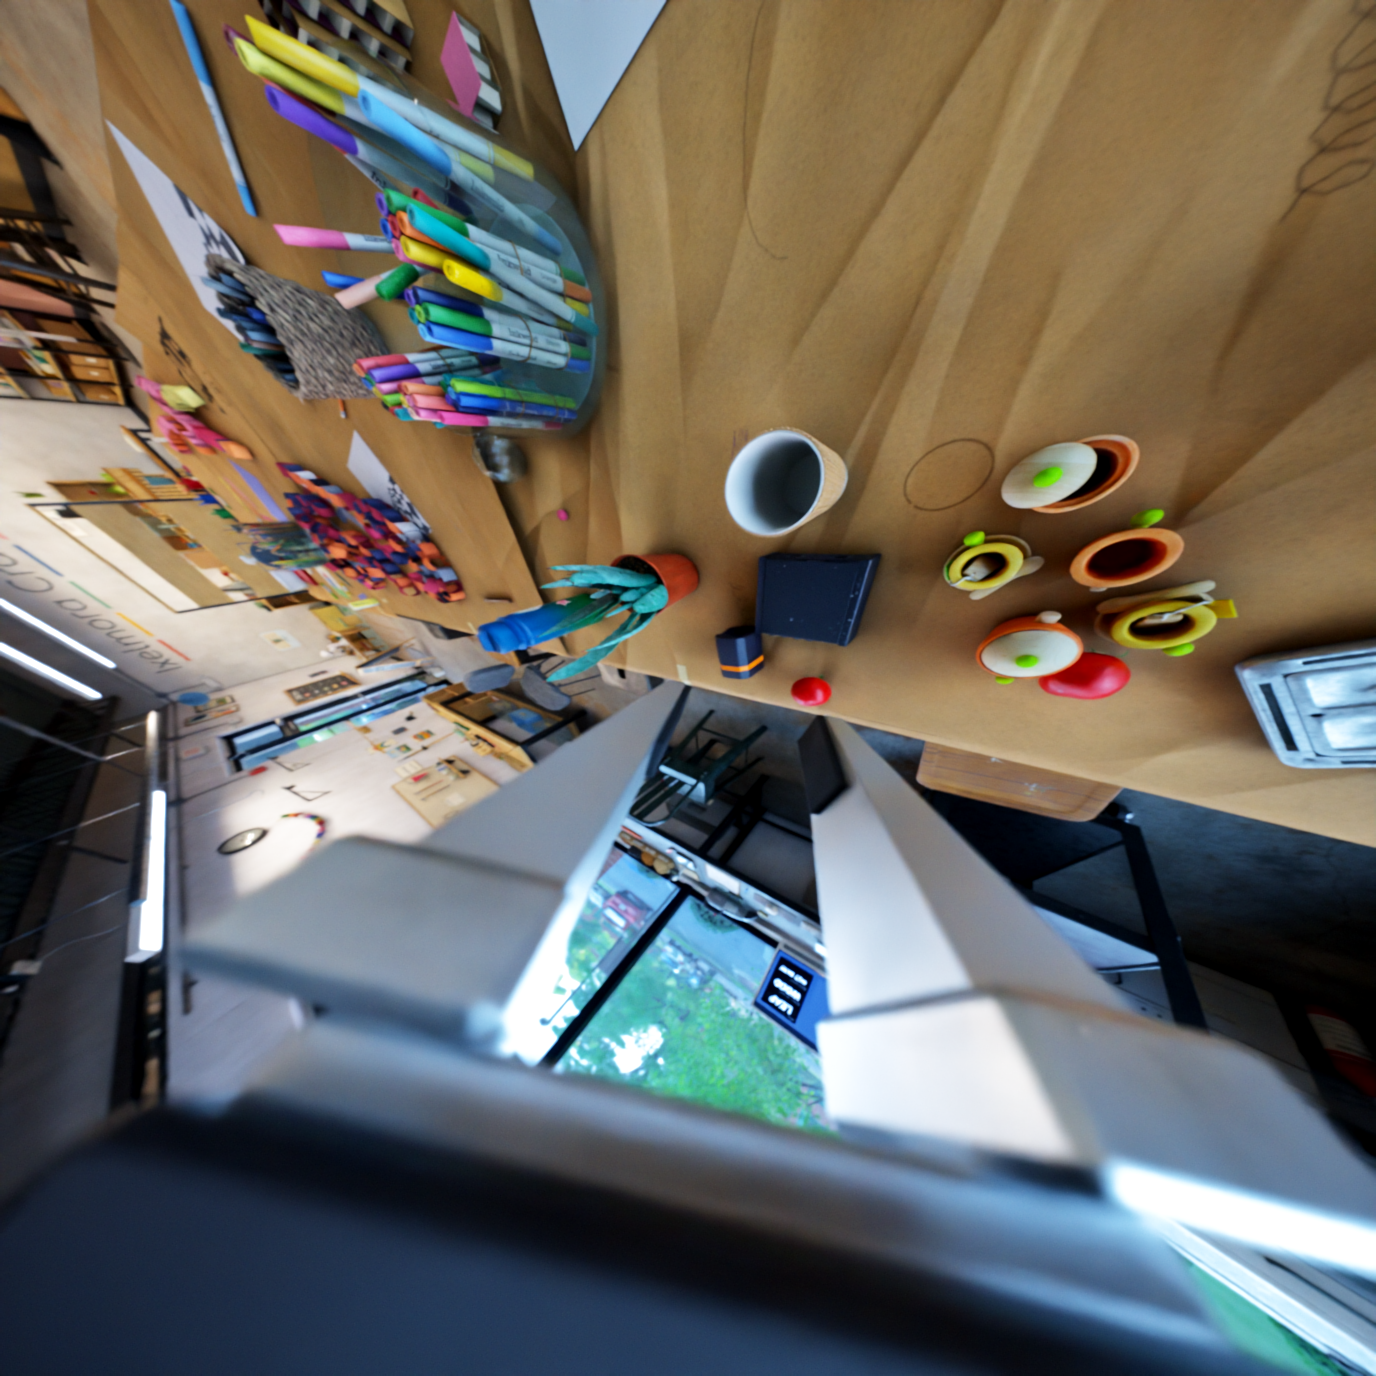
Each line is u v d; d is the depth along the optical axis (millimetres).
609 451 492
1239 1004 1373
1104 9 175
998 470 301
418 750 4014
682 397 396
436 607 1343
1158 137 187
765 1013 1615
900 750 1618
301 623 7035
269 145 460
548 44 277
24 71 1732
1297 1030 1473
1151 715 359
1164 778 391
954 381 282
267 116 436
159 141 554
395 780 3606
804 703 537
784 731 1987
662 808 2923
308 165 449
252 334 510
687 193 291
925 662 450
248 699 5994
